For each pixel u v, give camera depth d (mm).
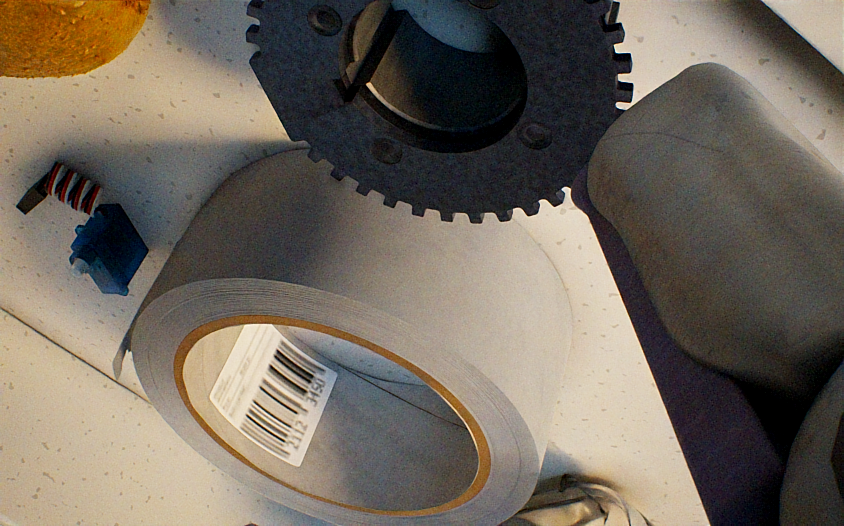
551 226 237
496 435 228
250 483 285
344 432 292
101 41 190
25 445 327
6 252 317
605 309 253
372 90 185
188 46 227
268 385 288
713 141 50
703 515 313
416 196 195
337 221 219
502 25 160
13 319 345
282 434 284
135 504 340
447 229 224
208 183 261
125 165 265
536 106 170
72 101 252
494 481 243
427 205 196
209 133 247
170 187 267
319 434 290
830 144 195
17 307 342
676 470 298
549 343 237
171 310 229
